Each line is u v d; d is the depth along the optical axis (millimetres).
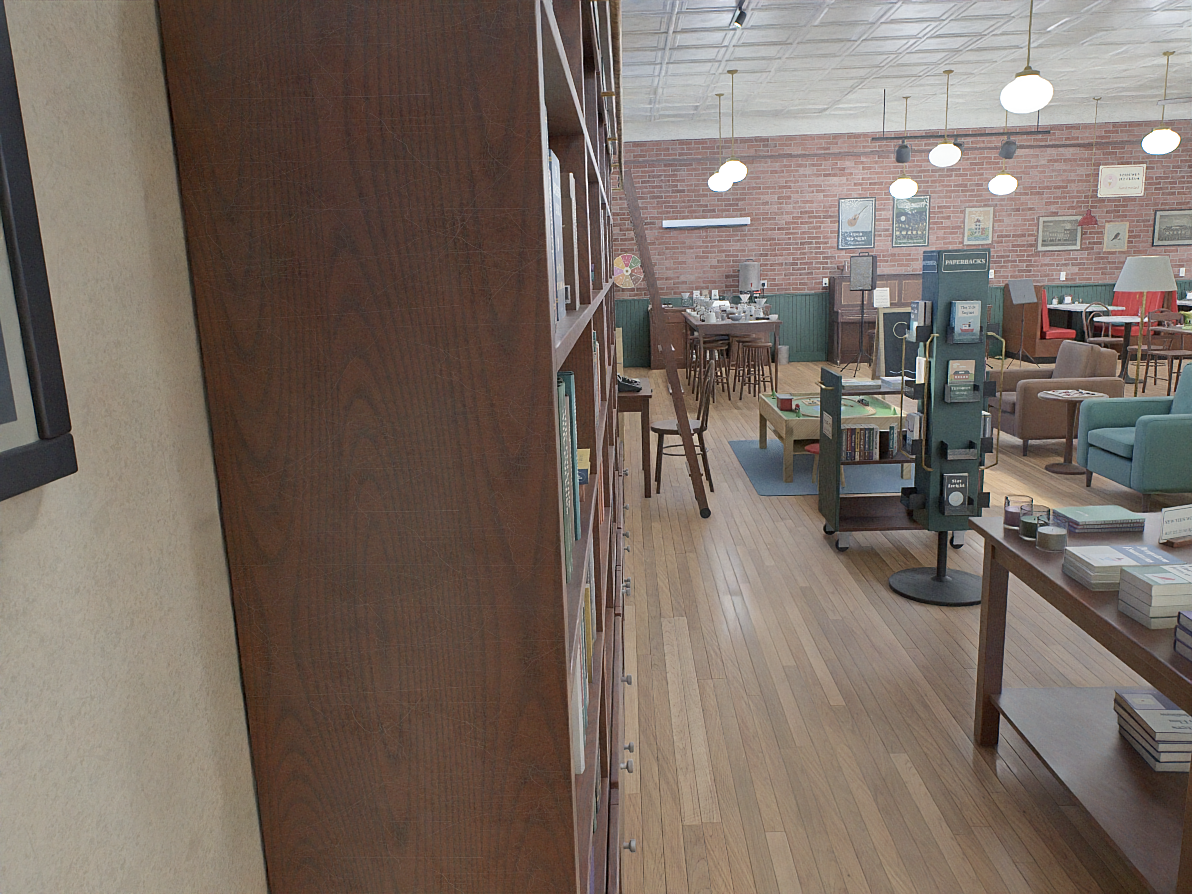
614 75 2147
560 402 1056
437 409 752
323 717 814
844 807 2575
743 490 6138
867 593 4194
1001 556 2691
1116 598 2130
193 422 738
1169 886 1962
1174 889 1952
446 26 690
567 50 1514
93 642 594
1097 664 3400
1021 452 6985
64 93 579
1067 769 2415
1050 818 2493
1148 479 5170
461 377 746
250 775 827
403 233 723
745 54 8762
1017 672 3359
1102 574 2170
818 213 13067
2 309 496
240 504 774
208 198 722
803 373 12170
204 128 710
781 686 3316
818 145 12874
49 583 551
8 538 516
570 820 829
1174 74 10559
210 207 723
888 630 3774
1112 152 12783
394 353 743
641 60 8887
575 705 1227
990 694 2838
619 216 13156
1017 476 6255
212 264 732
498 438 756
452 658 799
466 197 716
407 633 795
